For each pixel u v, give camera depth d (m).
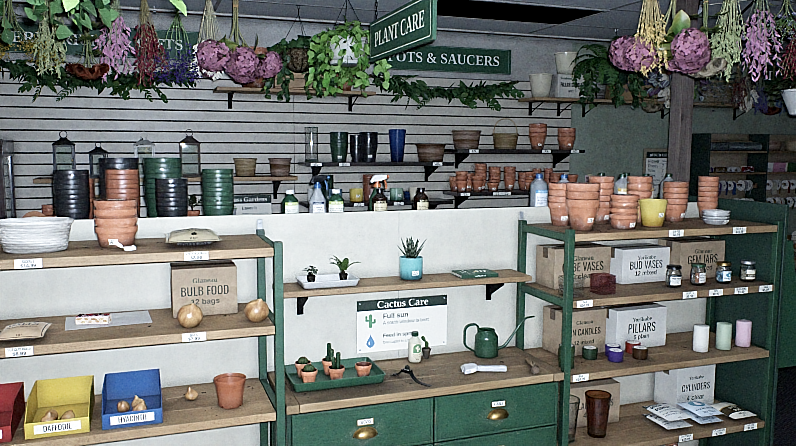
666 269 3.490
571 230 2.982
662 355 3.366
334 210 3.176
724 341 3.451
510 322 3.429
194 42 5.004
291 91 4.991
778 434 4.567
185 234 2.542
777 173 6.719
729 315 3.729
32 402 2.526
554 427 3.065
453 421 2.893
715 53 2.950
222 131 5.130
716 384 3.830
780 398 5.224
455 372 3.034
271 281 3.002
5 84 4.623
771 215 3.458
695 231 3.215
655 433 3.337
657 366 3.223
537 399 3.023
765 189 6.688
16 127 4.672
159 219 2.818
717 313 3.807
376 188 3.268
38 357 2.719
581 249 3.301
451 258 3.282
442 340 3.307
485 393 2.927
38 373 2.726
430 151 5.449
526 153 6.022
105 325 2.577
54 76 4.639
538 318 3.481
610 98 6.021
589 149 6.249
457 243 3.285
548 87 5.728
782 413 4.928
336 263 3.093
